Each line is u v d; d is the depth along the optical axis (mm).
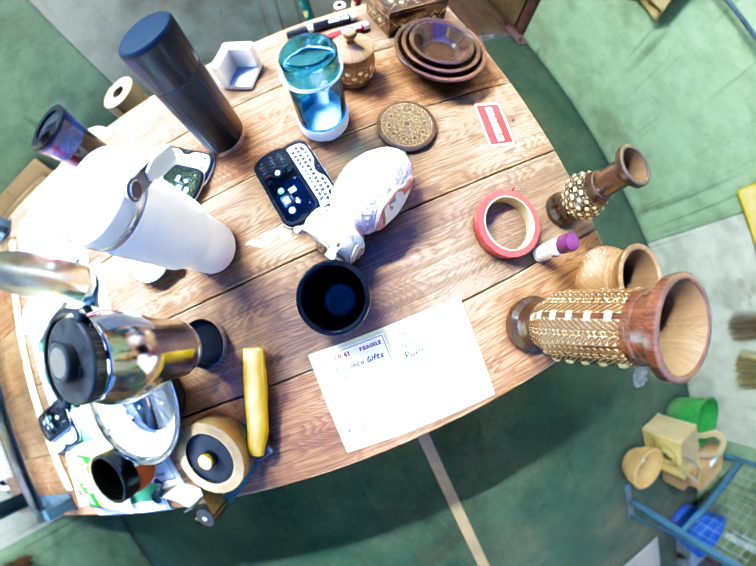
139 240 232
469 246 437
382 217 378
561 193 436
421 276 431
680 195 945
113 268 438
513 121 470
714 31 465
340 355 413
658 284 165
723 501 731
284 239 441
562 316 280
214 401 404
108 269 438
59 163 915
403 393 404
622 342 195
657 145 972
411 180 394
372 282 430
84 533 749
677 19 579
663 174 1000
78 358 172
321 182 445
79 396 167
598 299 239
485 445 1116
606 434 1098
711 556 393
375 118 471
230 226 446
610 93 1097
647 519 981
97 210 192
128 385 205
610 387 1136
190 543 1025
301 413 402
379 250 437
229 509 1070
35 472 362
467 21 1462
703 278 927
